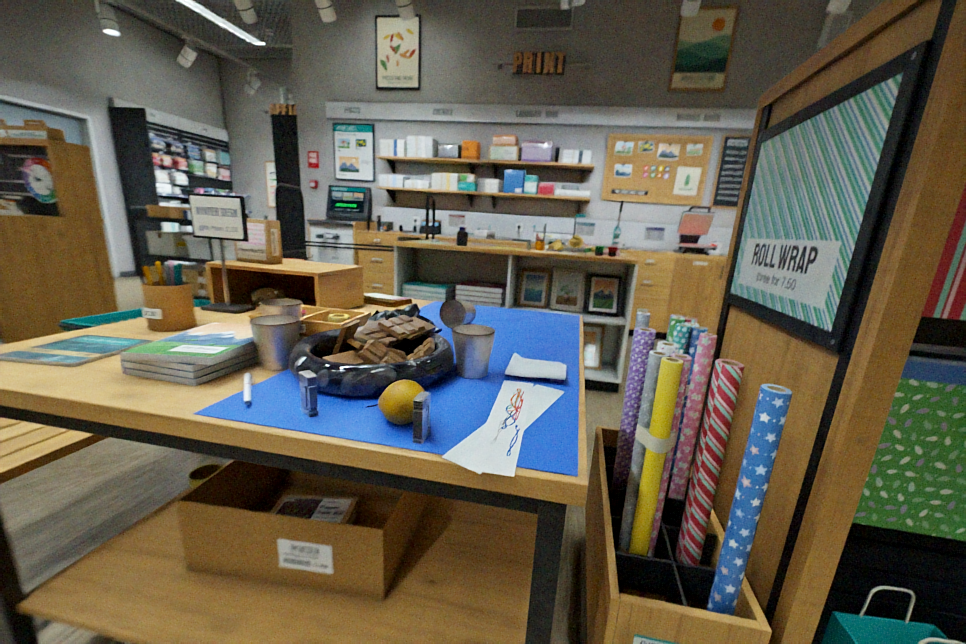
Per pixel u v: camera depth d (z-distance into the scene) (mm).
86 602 809
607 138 4408
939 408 758
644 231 4550
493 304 2717
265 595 850
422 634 791
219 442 549
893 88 555
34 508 1365
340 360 697
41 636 968
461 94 4570
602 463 1105
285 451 532
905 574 908
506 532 1072
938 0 514
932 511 804
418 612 835
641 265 4037
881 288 542
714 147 4245
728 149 4207
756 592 794
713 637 677
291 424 549
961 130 475
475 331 802
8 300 2215
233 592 852
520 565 969
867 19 632
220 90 6898
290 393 643
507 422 593
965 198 674
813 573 639
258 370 732
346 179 5027
